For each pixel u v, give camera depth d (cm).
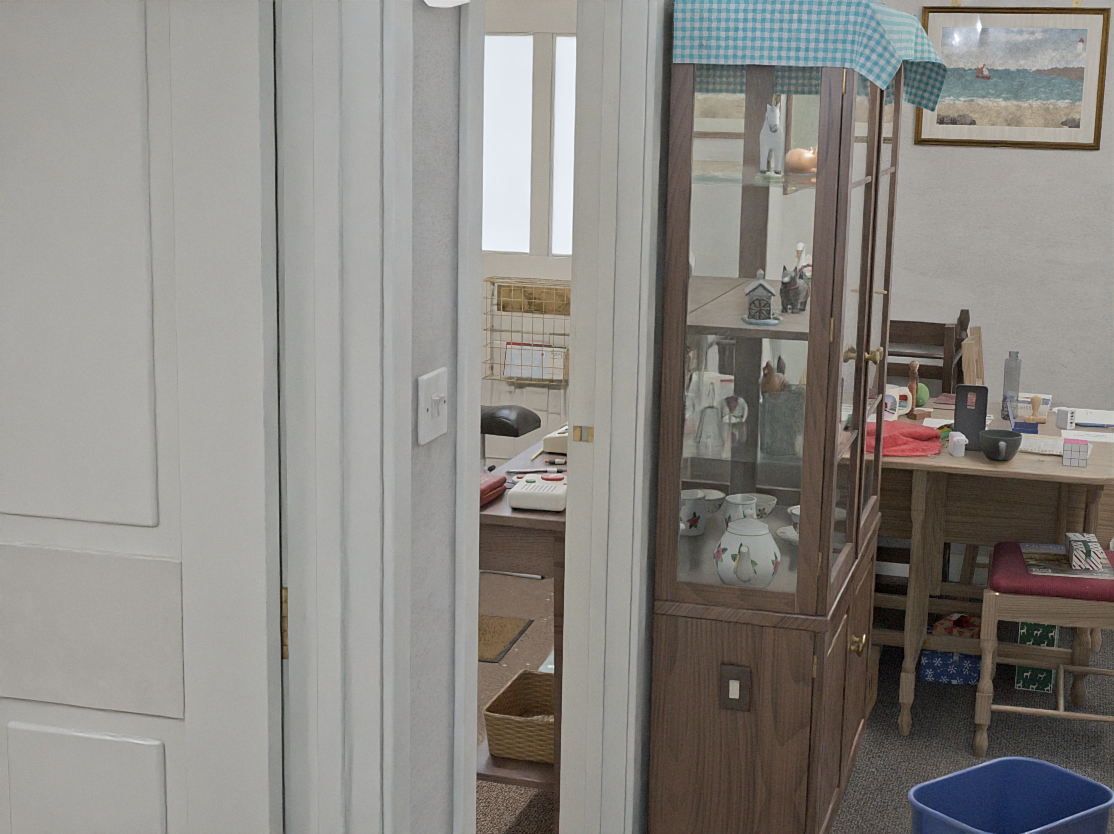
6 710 218.1
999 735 448.9
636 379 318.7
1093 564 429.3
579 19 310.8
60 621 212.3
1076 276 558.2
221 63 193.5
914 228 570.2
